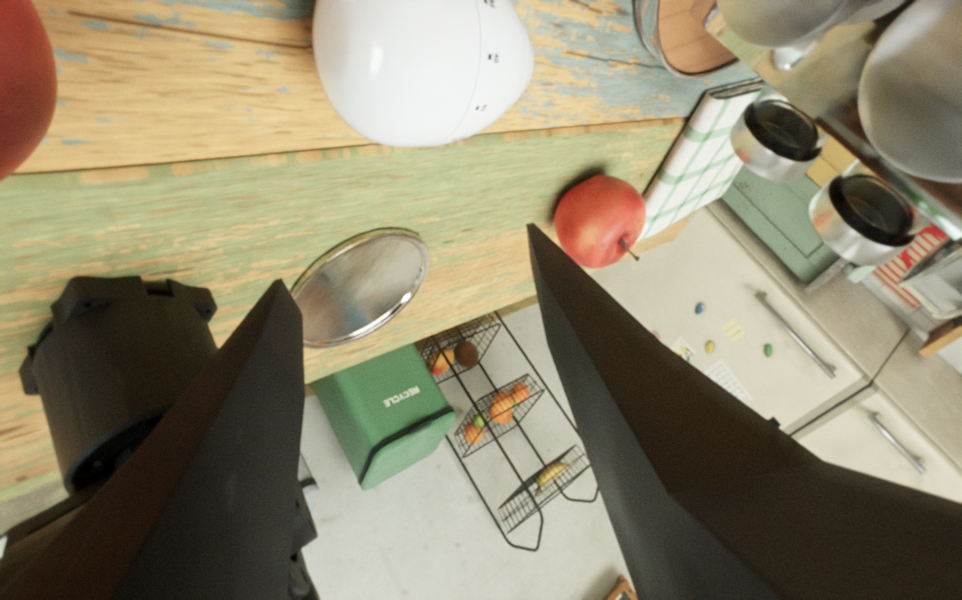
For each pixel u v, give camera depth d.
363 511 1.797
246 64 0.172
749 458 0.054
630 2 0.270
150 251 0.202
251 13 0.161
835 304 2.098
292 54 0.179
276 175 0.212
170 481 0.065
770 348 2.038
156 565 0.061
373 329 0.347
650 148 0.419
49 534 0.146
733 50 0.265
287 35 0.173
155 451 0.070
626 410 0.061
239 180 0.203
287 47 0.176
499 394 1.953
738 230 2.149
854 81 0.223
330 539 1.702
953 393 2.032
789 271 2.111
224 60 0.167
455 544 1.854
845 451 1.929
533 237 0.094
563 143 0.331
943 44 0.150
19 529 0.167
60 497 1.615
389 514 1.826
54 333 0.189
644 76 0.332
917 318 2.229
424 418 1.684
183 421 0.073
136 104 0.161
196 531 0.068
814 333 1.916
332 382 1.709
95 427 0.173
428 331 0.416
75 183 0.167
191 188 0.193
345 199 0.247
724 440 0.056
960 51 0.148
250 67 0.173
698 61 0.324
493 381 2.361
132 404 0.177
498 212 0.345
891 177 0.228
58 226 0.173
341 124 0.214
